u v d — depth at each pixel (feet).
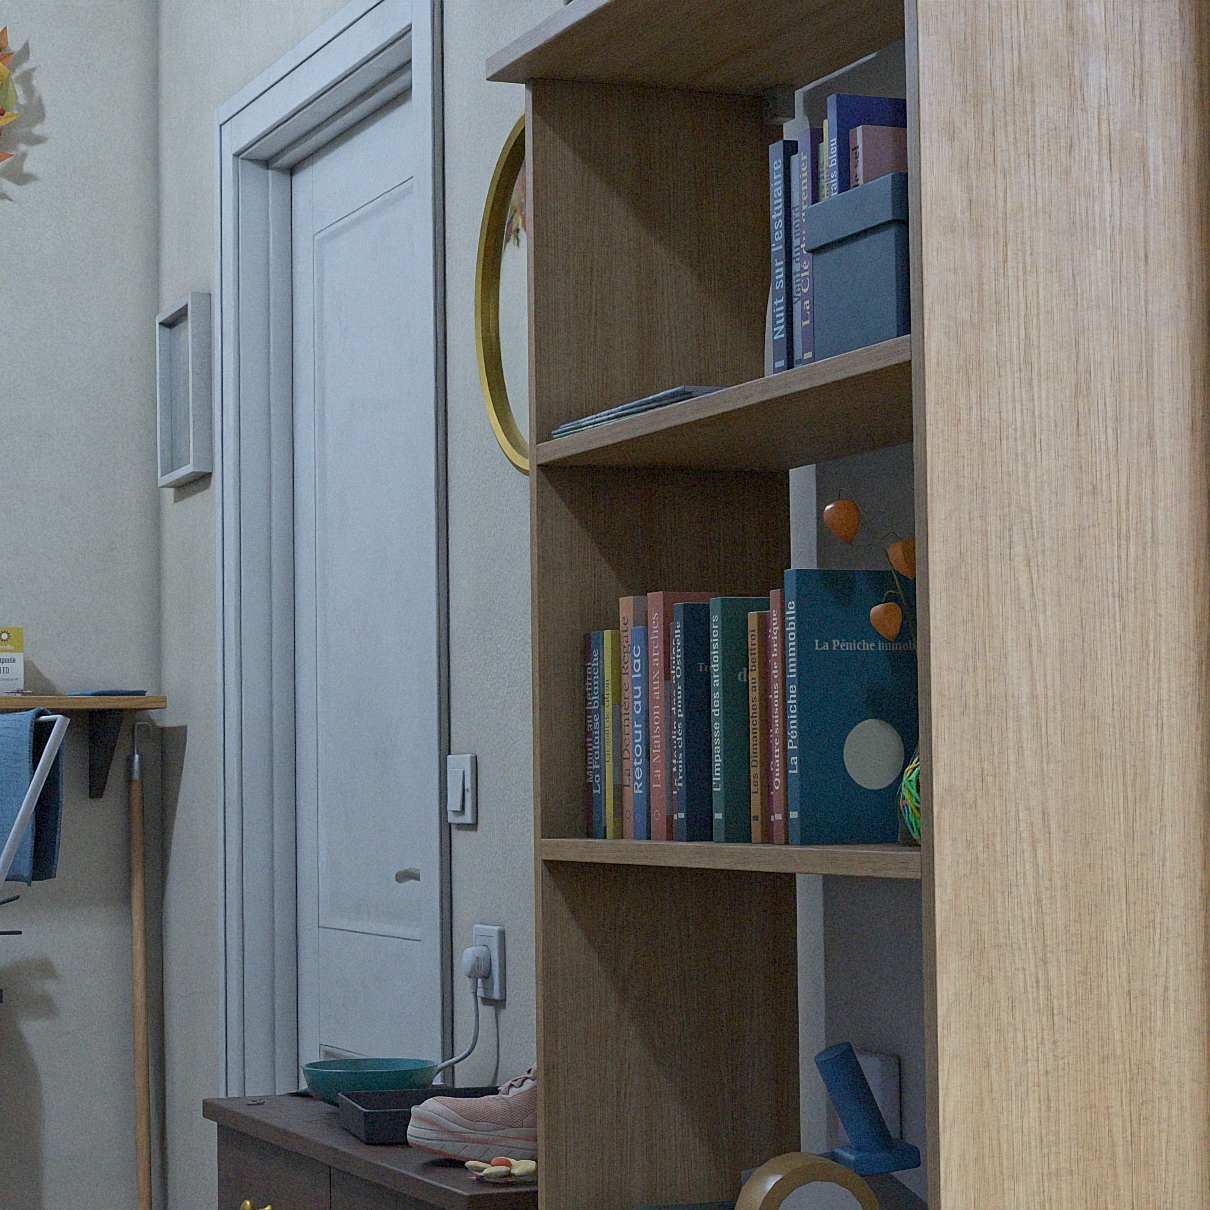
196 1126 15.476
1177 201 6.776
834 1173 7.478
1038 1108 6.503
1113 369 6.685
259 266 14.893
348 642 14.048
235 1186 11.058
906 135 7.200
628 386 8.771
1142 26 6.768
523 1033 11.146
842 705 7.396
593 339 8.737
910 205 6.567
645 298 8.808
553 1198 8.535
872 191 6.749
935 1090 6.424
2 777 11.962
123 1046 16.059
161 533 16.266
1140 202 6.738
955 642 6.492
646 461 8.585
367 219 13.924
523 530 11.196
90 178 16.267
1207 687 6.730
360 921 13.912
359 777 13.874
